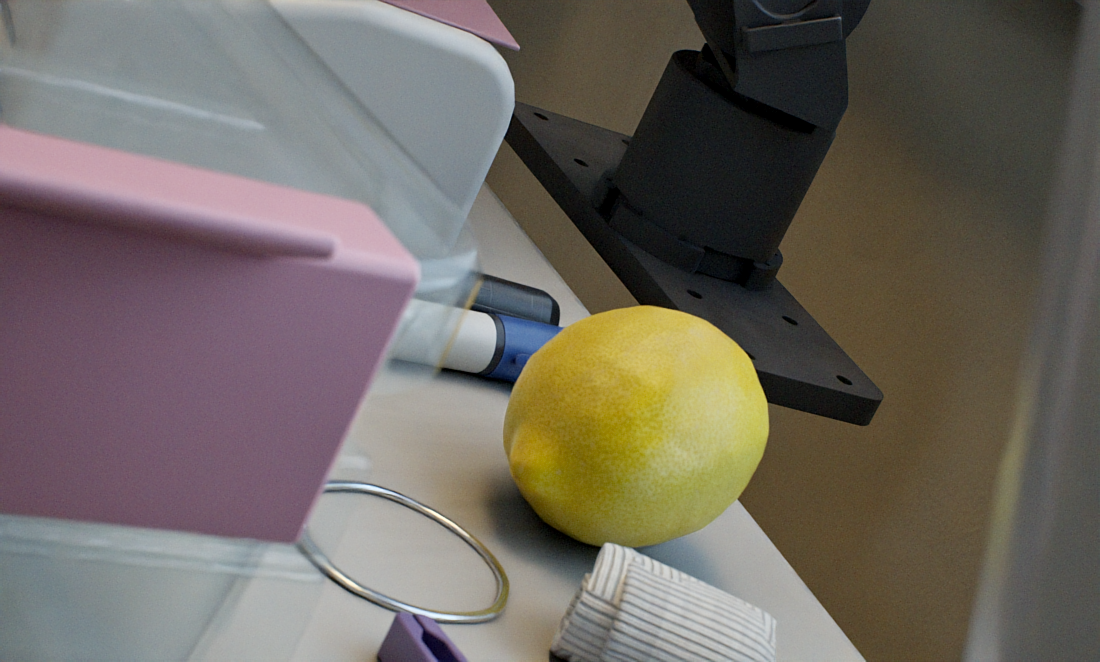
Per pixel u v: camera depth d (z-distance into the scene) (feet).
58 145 1.093
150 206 1.018
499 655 1.759
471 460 2.046
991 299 2.907
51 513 1.127
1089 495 0.653
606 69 3.760
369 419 2.028
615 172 2.745
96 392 1.104
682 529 1.949
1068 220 0.676
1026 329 2.845
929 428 2.954
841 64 2.561
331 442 1.188
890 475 2.997
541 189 3.852
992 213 2.937
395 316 1.166
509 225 2.653
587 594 1.753
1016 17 2.973
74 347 1.085
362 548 1.814
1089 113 0.666
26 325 1.066
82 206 1.001
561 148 2.882
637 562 1.783
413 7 2.278
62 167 1.071
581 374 1.909
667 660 1.747
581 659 1.766
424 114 2.300
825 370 2.572
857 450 3.060
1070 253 0.678
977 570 2.832
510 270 2.522
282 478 1.185
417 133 2.307
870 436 3.045
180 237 1.069
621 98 3.706
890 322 3.057
